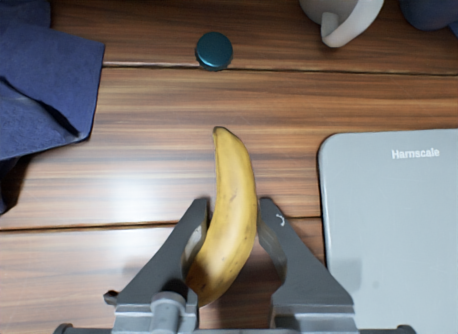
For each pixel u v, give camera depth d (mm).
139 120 221
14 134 178
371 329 136
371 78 249
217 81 231
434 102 256
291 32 243
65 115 212
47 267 205
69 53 212
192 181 223
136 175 218
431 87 256
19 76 203
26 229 212
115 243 212
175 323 124
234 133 230
